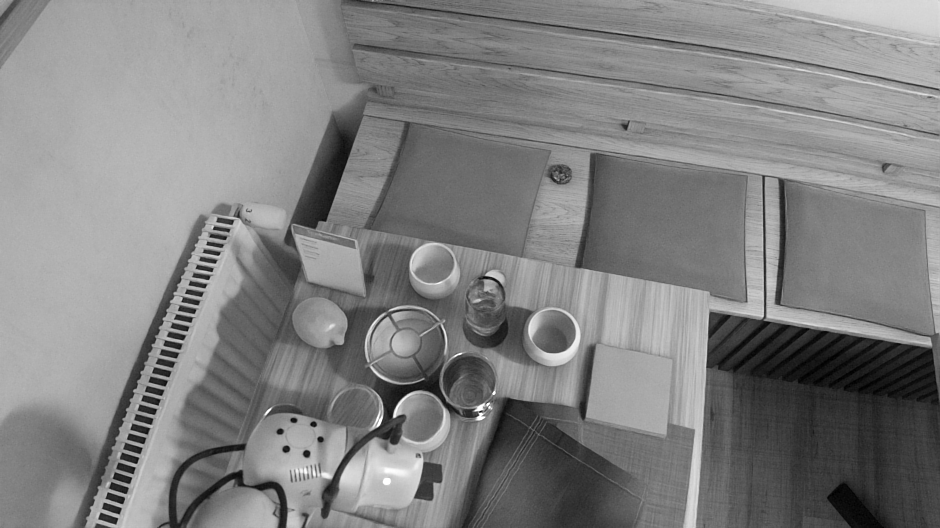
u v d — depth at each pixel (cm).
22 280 76.2
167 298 111.4
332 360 101.6
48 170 77.9
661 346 101.7
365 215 147.6
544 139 156.9
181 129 107.1
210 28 110.1
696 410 96.9
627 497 90.8
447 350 98.3
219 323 112.9
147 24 92.6
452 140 152.5
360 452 57.9
